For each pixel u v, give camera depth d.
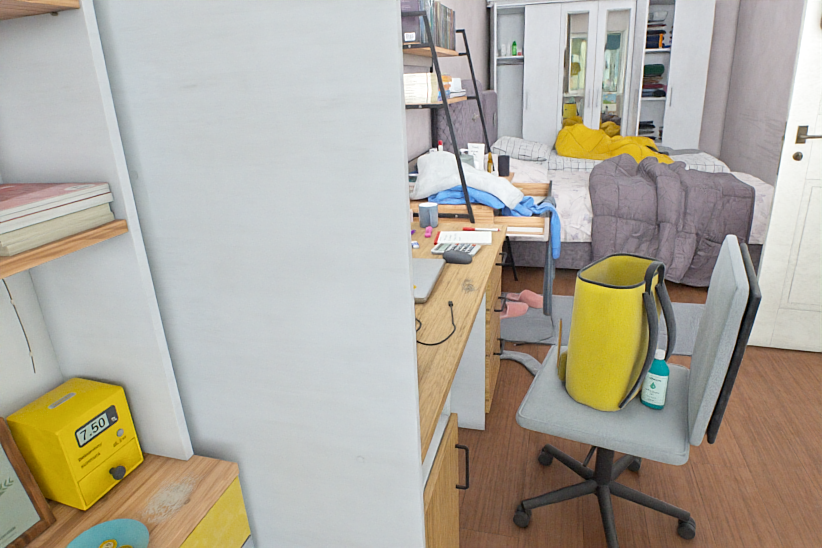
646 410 1.376
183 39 0.680
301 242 0.739
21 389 0.800
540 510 1.660
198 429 0.933
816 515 1.562
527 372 2.454
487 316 1.888
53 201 0.617
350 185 0.689
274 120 0.686
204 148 0.728
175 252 0.806
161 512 0.752
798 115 2.177
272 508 0.954
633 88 5.250
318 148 0.683
